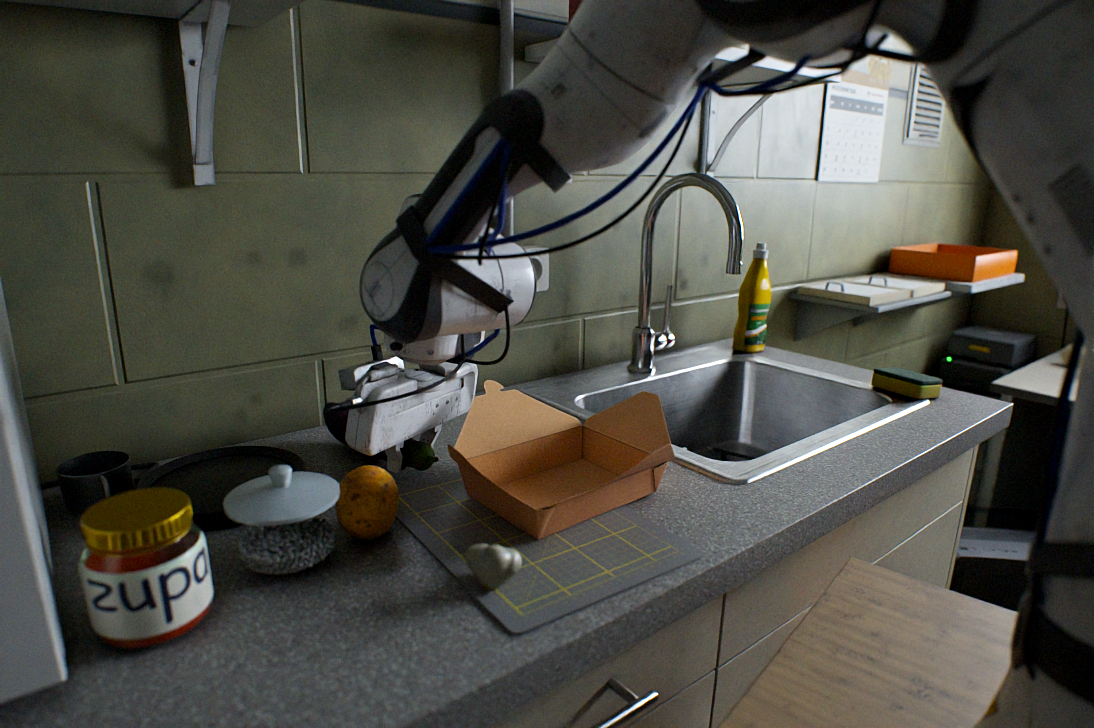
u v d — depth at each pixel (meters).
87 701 0.459
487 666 0.505
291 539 0.627
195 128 0.801
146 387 0.841
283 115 0.872
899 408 1.076
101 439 0.821
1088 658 0.392
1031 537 1.586
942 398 1.138
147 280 0.816
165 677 0.485
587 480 0.813
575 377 1.227
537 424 0.848
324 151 0.914
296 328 0.944
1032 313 2.298
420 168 1.006
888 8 0.400
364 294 0.625
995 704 0.471
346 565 0.634
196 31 0.779
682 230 1.390
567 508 0.687
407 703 0.468
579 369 1.295
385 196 0.982
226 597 0.582
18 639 0.432
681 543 0.676
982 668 0.576
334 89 0.904
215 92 0.817
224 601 0.576
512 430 0.824
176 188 0.814
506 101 0.532
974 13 0.364
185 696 0.468
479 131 0.545
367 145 0.949
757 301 1.379
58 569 0.615
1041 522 0.423
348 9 0.892
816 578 0.877
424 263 0.573
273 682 0.484
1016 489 2.004
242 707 0.460
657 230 1.345
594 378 1.224
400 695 0.475
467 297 0.631
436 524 0.708
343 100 0.915
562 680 0.540
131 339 0.819
